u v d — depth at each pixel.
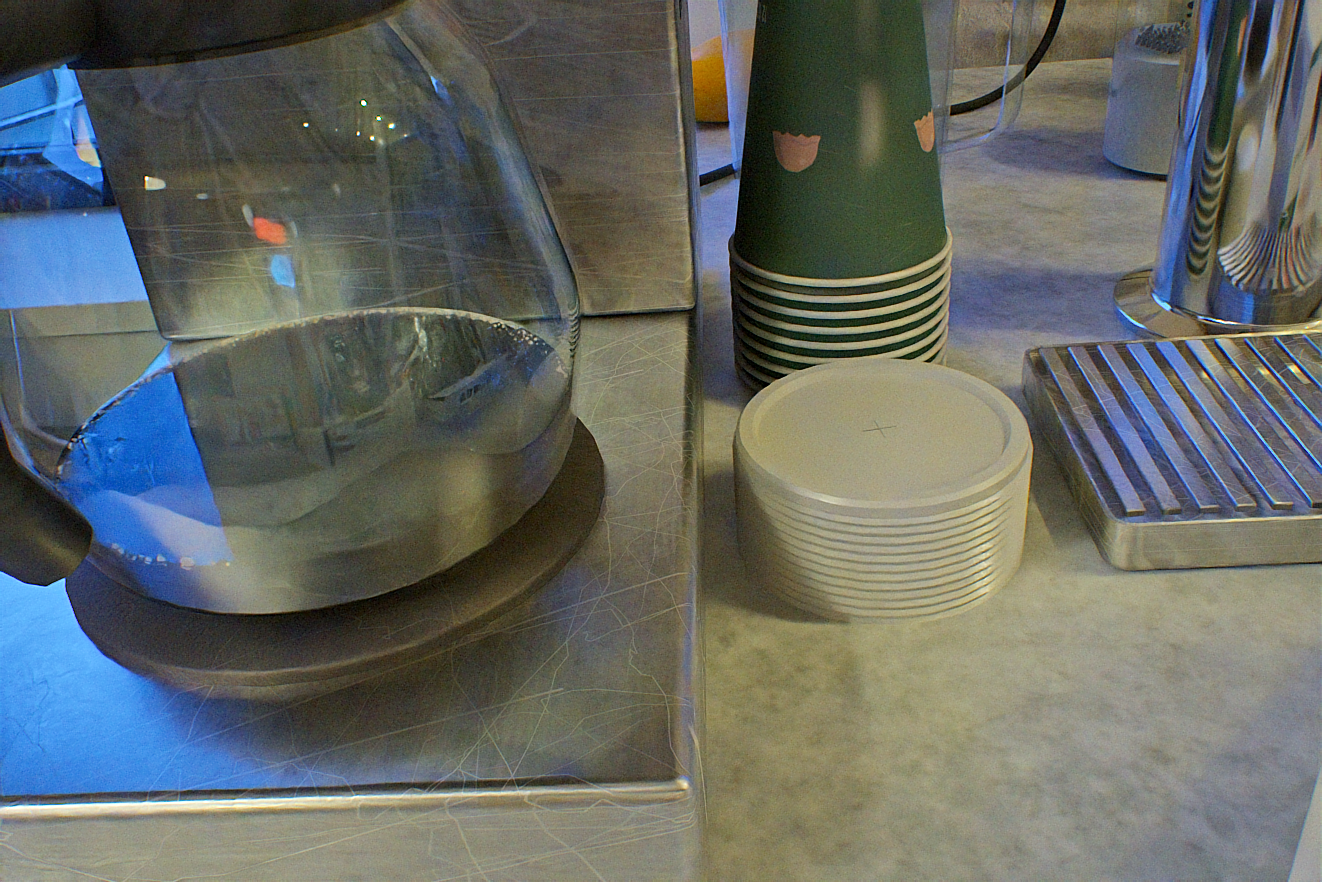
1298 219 0.483
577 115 0.415
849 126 0.448
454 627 0.298
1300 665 0.351
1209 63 0.478
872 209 0.461
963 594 0.380
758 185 0.477
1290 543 0.383
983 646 0.369
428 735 0.272
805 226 0.467
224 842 0.265
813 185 0.459
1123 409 0.474
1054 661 0.361
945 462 0.382
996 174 0.727
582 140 0.420
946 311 0.507
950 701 0.350
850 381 0.432
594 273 0.446
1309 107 0.461
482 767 0.262
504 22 0.400
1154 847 0.301
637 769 0.258
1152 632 0.368
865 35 0.436
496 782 0.258
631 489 0.352
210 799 0.261
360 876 0.269
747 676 0.366
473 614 0.301
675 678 0.281
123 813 0.262
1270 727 0.332
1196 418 0.464
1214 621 0.370
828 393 0.426
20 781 0.270
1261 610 0.373
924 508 0.360
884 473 0.379
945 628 0.378
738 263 0.497
